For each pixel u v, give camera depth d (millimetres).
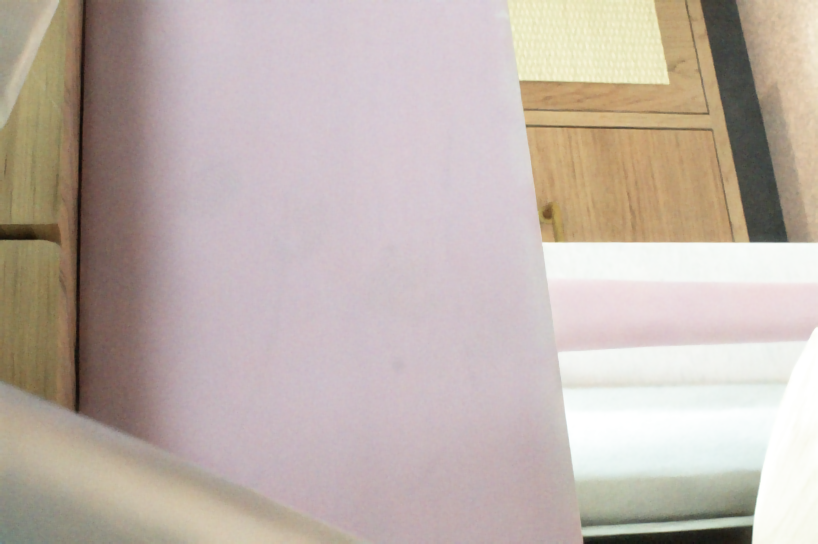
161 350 270
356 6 312
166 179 286
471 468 269
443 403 274
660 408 1013
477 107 305
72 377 249
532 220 295
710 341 911
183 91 296
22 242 224
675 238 1640
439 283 286
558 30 1735
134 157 287
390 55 308
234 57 302
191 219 283
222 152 291
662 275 1010
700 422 1047
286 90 300
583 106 1696
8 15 70
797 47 1674
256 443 265
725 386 986
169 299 275
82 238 278
